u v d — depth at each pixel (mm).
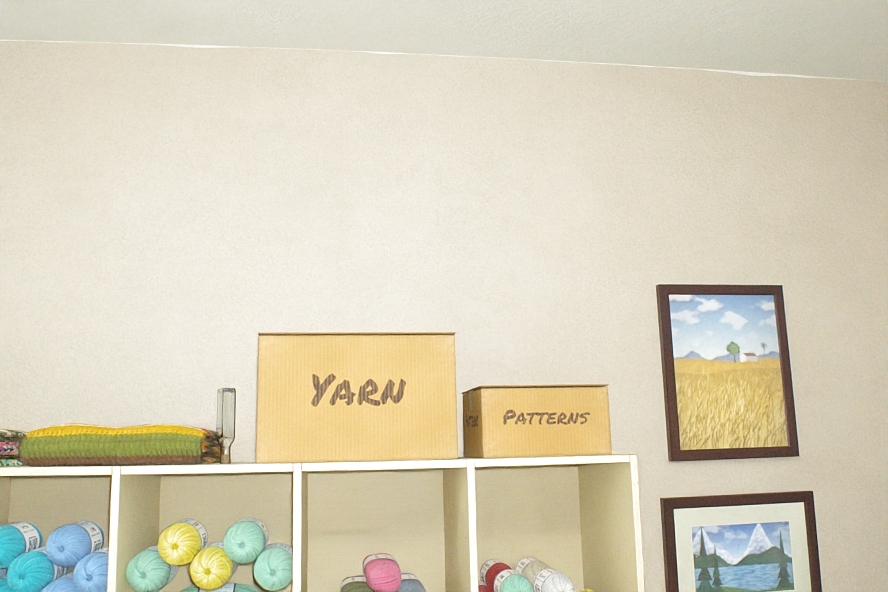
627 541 1568
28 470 1402
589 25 1962
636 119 2140
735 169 2153
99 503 1732
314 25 1932
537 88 2117
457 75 2091
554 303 2004
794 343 2076
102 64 1962
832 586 1959
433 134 2048
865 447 2046
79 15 1845
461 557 1574
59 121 1918
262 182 1959
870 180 2210
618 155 2111
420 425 1556
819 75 2246
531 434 1603
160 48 1991
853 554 1984
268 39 1992
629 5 1873
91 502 1729
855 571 1976
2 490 1668
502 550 1835
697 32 2002
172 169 1934
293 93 2017
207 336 1867
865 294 2135
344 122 2021
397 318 1939
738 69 2206
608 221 2069
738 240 2112
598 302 2021
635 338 2016
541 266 2018
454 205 2018
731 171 2150
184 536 1447
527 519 1857
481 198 2032
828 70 2215
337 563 1778
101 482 1741
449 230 2003
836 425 2047
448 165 2037
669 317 2019
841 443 2039
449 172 2034
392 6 1858
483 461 1521
